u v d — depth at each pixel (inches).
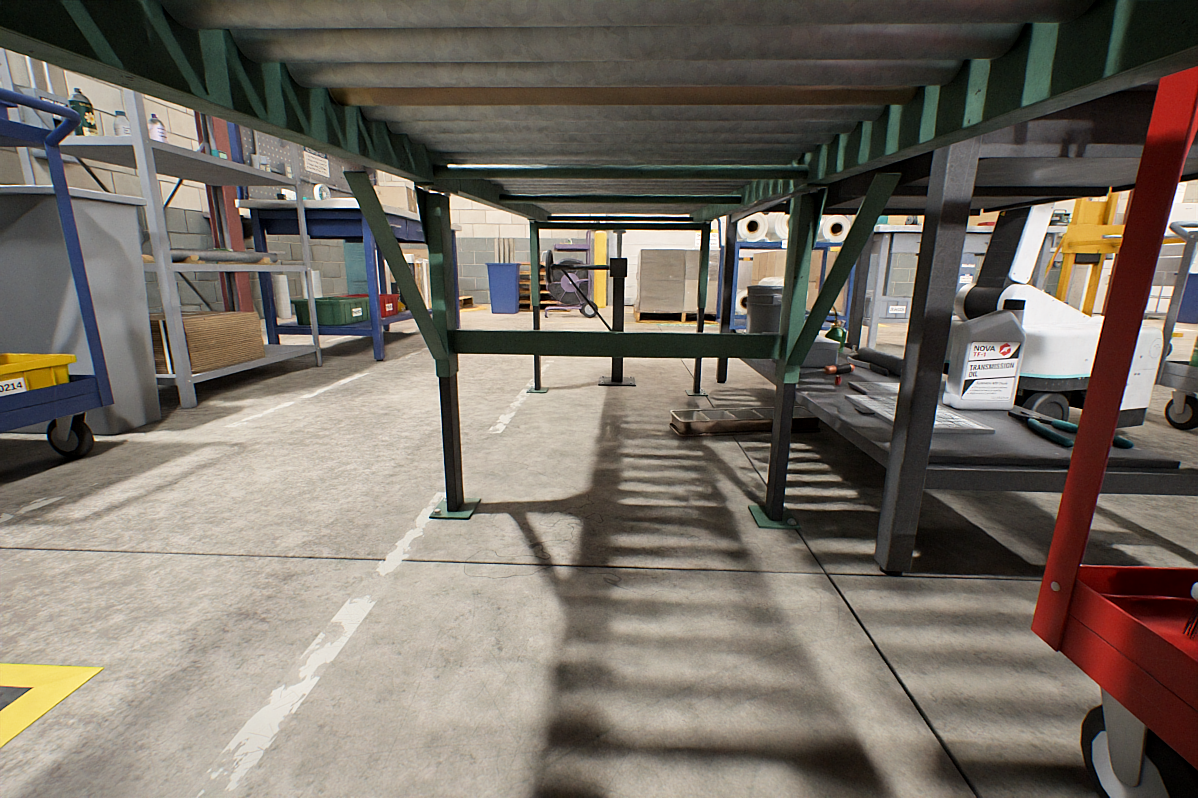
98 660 28.27
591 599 33.94
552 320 222.11
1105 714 20.43
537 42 17.53
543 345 42.75
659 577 36.45
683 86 22.89
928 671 28.08
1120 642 18.83
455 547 40.11
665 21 15.13
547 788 21.53
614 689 26.66
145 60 14.76
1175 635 19.56
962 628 31.52
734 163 40.50
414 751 23.12
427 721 24.66
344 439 65.14
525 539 41.41
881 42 17.16
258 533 41.92
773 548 40.43
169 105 168.69
